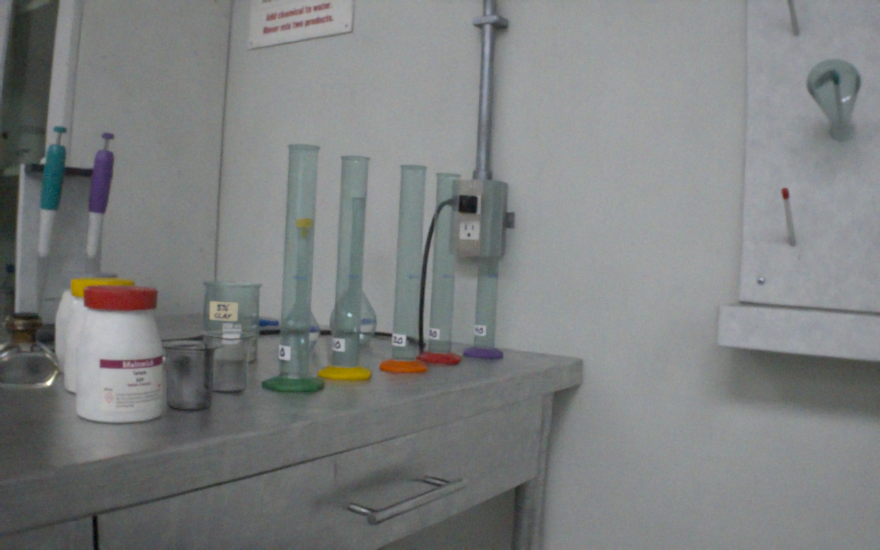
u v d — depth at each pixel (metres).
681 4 1.046
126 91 1.388
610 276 1.114
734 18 1.003
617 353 1.107
